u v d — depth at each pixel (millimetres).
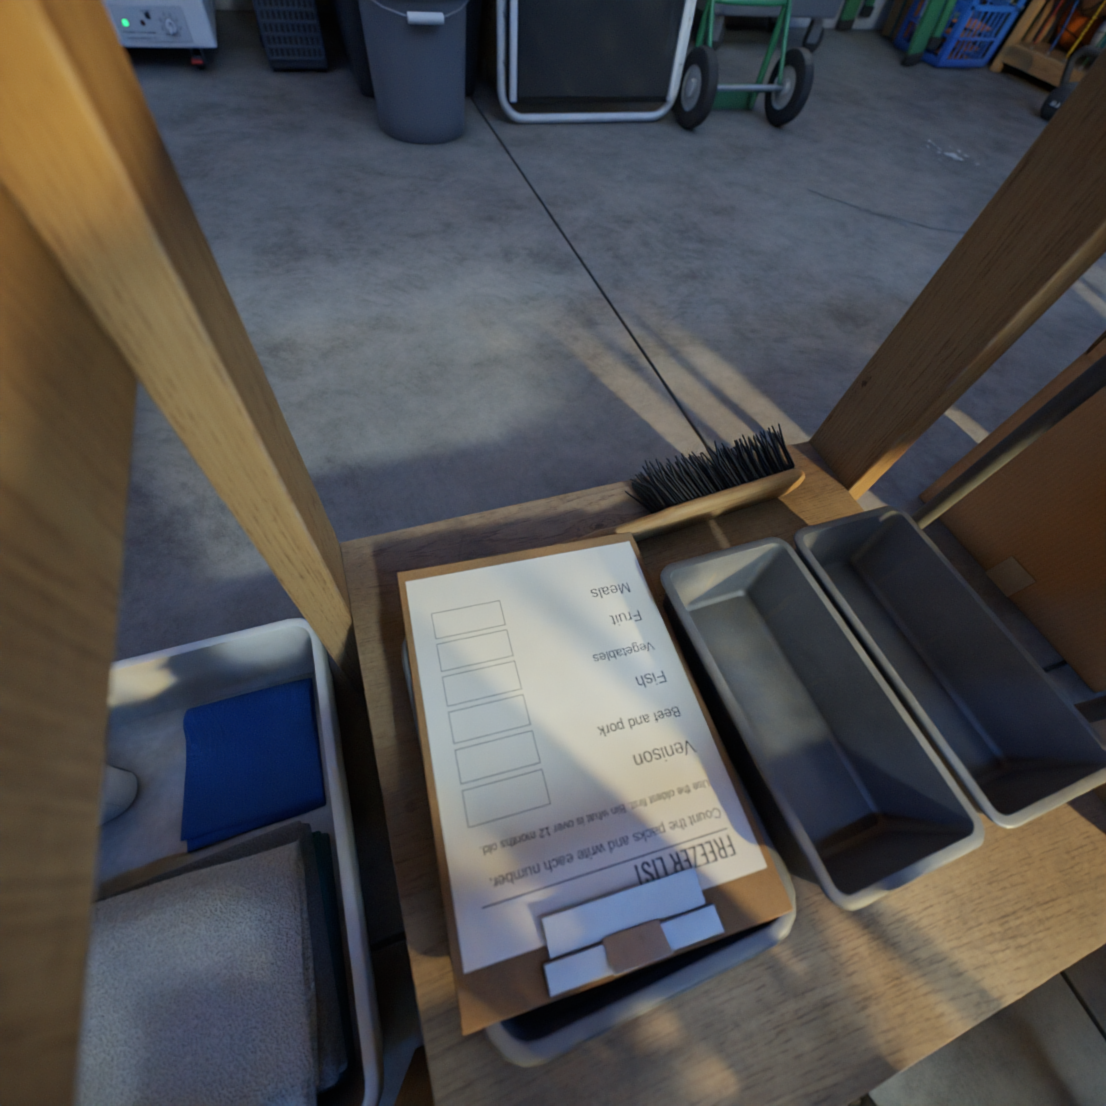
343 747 600
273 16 1569
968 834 351
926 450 973
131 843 528
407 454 850
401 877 370
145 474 781
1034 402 715
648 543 549
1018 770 441
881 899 390
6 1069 100
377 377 943
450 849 337
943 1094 485
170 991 397
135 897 423
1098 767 388
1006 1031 514
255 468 294
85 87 158
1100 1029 526
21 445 147
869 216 1504
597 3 1458
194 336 223
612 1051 330
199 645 537
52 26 145
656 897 331
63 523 157
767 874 347
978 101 2226
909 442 559
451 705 387
